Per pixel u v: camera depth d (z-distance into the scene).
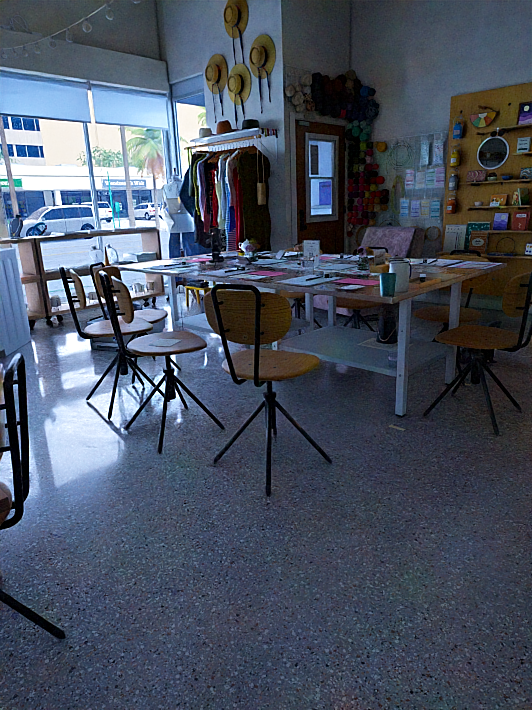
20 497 1.252
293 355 2.256
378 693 1.222
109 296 2.300
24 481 1.356
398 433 2.567
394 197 5.736
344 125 5.872
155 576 1.639
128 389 3.343
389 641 1.364
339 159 5.919
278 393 3.168
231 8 5.158
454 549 1.709
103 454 2.469
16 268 4.491
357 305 3.650
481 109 4.837
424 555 1.686
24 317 4.603
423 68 5.188
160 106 6.321
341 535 1.803
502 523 1.834
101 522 1.933
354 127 5.752
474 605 1.473
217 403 3.047
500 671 1.266
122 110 5.967
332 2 5.364
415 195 5.568
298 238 5.632
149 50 6.159
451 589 1.536
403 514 1.909
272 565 1.668
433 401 2.950
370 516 1.905
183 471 2.281
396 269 2.273
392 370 2.723
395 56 5.366
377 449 2.411
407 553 1.699
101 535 1.856
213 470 2.280
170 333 2.731
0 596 1.338
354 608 1.479
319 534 1.814
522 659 1.296
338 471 2.230
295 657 1.328
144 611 1.499
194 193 5.664
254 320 1.910
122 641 1.398
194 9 5.674
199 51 5.772
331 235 6.067
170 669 1.307
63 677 1.297
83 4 5.507
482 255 4.973
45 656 1.360
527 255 4.823
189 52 5.892
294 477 2.195
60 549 1.788
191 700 1.223
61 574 1.665
